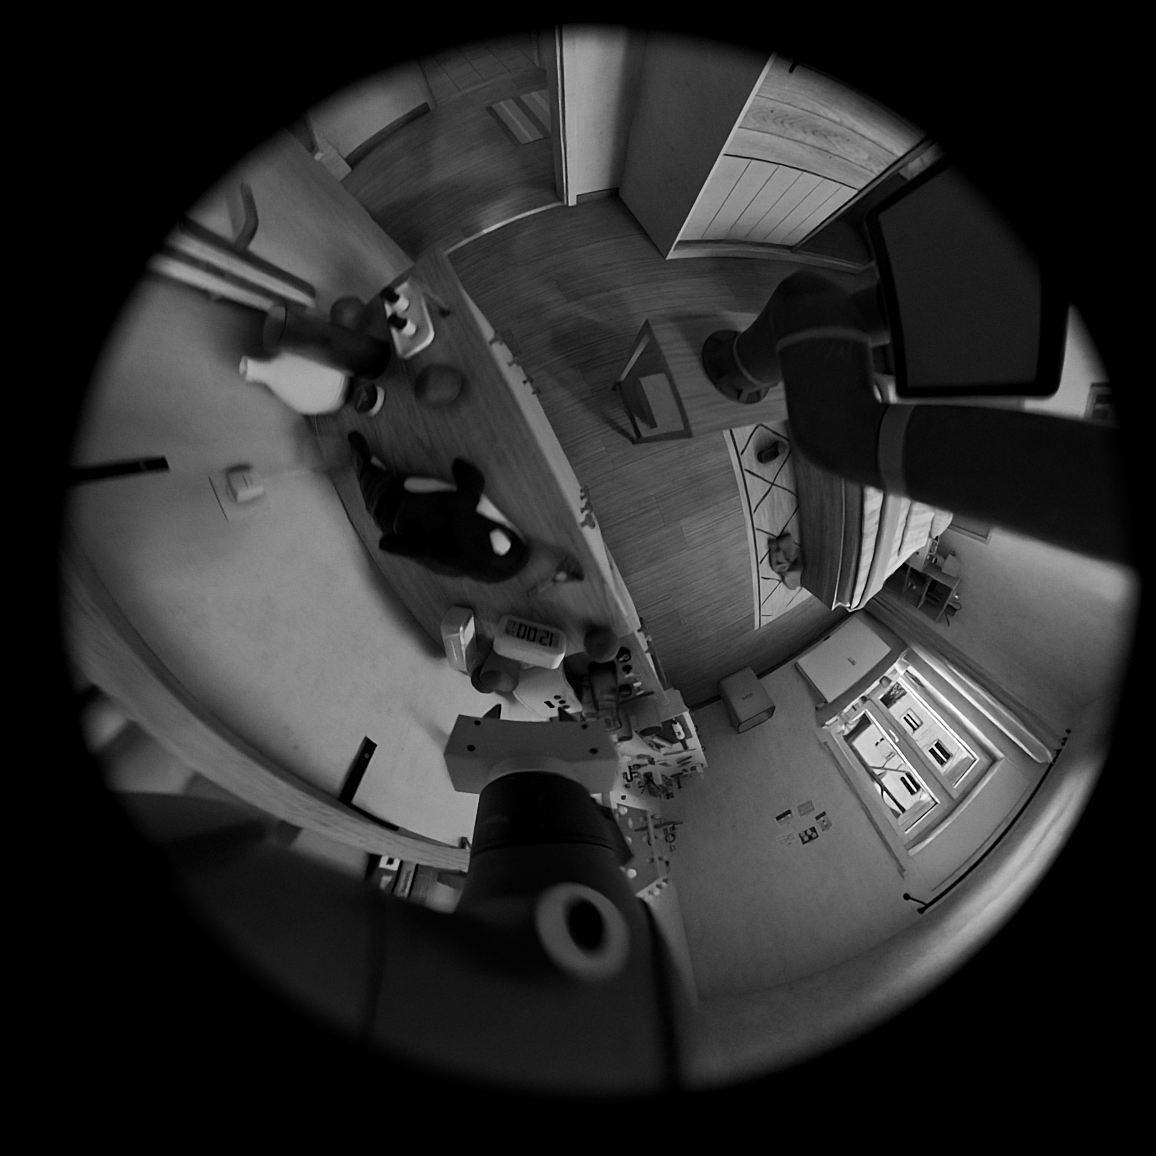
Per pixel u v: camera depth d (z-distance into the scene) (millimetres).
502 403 306
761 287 638
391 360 231
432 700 415
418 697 384
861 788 631
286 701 127
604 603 470
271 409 142
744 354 312
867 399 120
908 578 1345
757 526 1344
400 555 263
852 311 80
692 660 1816
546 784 104
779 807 919
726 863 732
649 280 688
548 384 959
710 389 443
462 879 145
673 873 804
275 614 155
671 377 437
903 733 697
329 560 287
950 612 797
